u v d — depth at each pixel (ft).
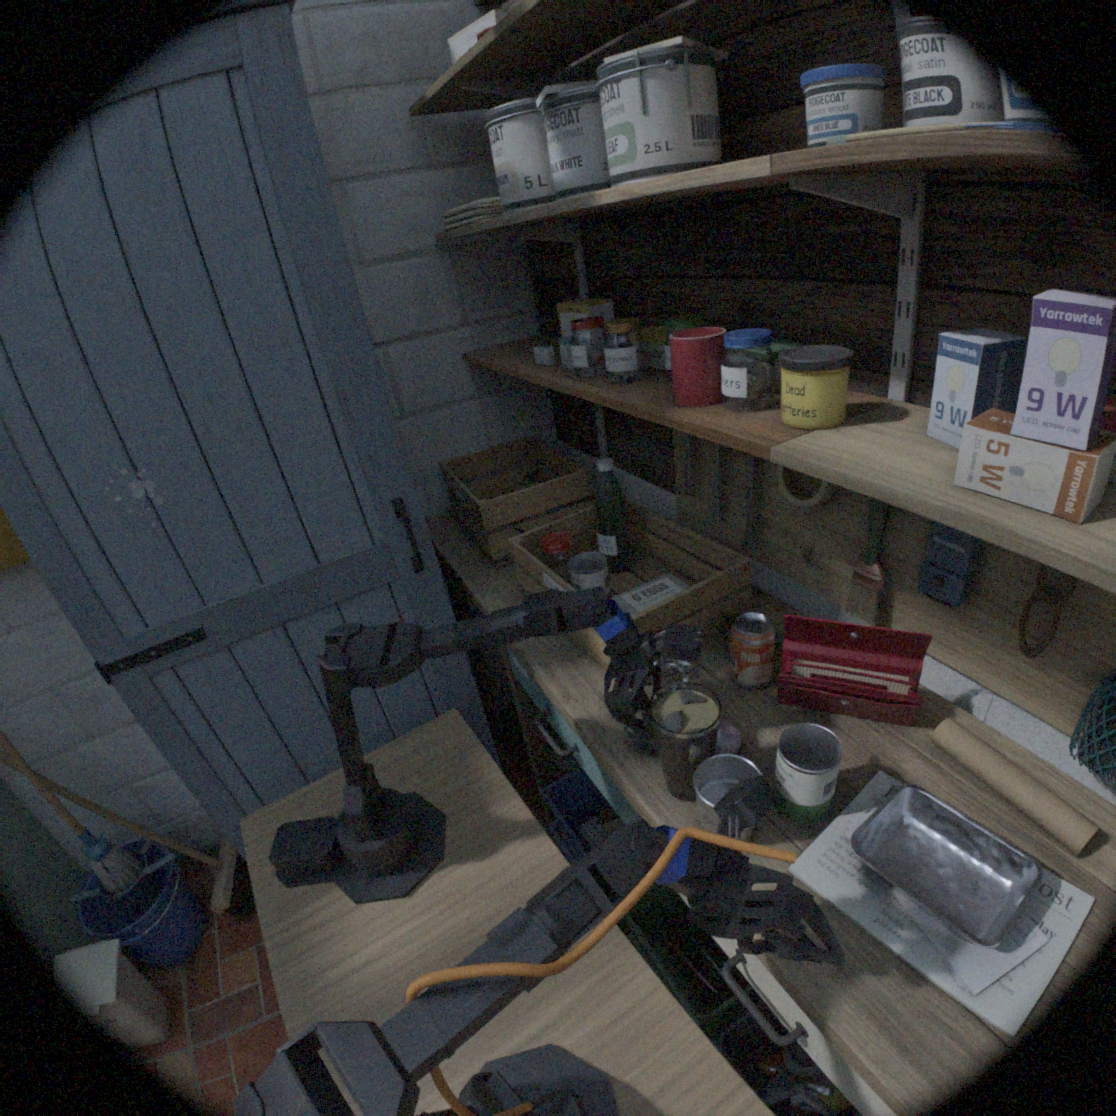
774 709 2.822
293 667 3.749
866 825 2.026
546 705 3.658
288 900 2.908
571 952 1.312
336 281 2.959
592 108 2.621
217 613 3.347
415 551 3.668
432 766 3.610
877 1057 1.512
